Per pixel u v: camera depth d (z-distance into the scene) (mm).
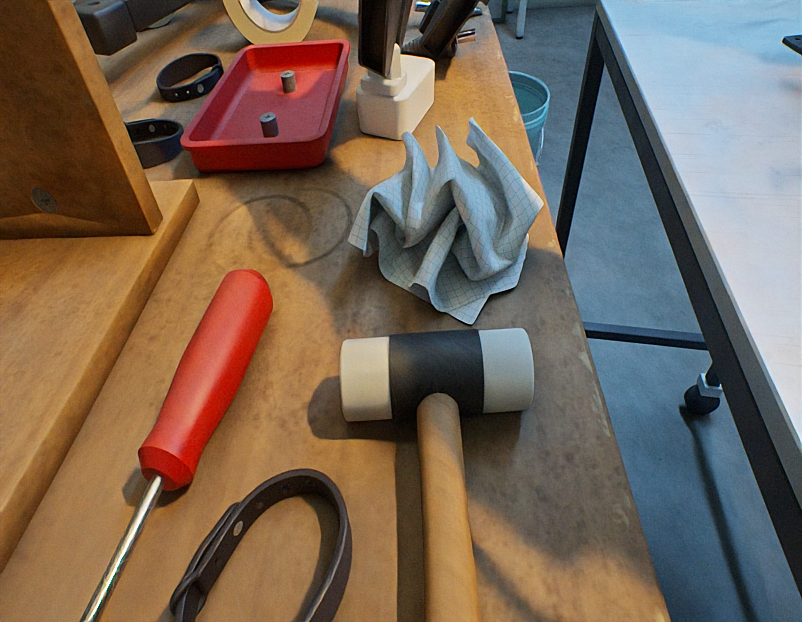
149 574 181
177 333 263
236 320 228
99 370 239
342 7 635
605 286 1334
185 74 500
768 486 228
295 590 175
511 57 2444
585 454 202
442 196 255
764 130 380
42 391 221
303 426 220
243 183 360
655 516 921
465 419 217
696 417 1054
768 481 228
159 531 192
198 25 623
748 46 488
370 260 293
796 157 352
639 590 168
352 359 202
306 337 255
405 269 283
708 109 408
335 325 260
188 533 191
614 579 171
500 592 170
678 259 340
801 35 485
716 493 943
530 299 263
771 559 863
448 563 156
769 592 830
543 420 214
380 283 279
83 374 228
